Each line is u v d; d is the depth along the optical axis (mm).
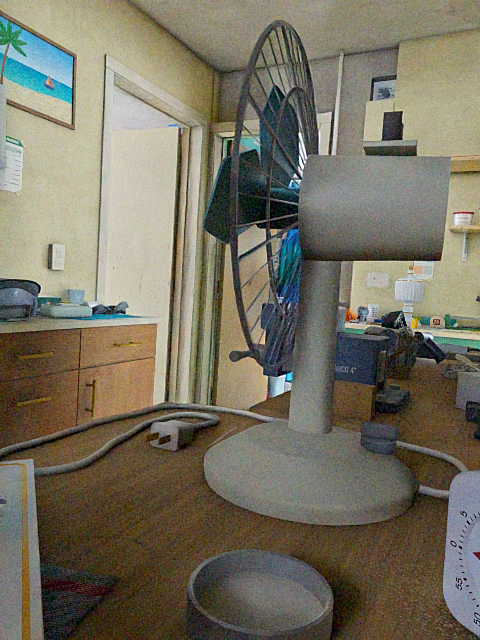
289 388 4826
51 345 1796
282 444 382
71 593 246
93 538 300
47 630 220
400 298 2840
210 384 3749
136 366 2228
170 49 3099
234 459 381
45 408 1797
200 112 3442
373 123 3088
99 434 496
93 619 231
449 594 248
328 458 364
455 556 245
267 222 330
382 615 246
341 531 327
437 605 257
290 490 343
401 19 2776
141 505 347
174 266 3743
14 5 2152
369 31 2916
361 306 2908
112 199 3744
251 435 406
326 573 278
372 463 373
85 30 2498
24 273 2290
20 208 2246
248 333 334
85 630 224
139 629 226
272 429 412
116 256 3746
